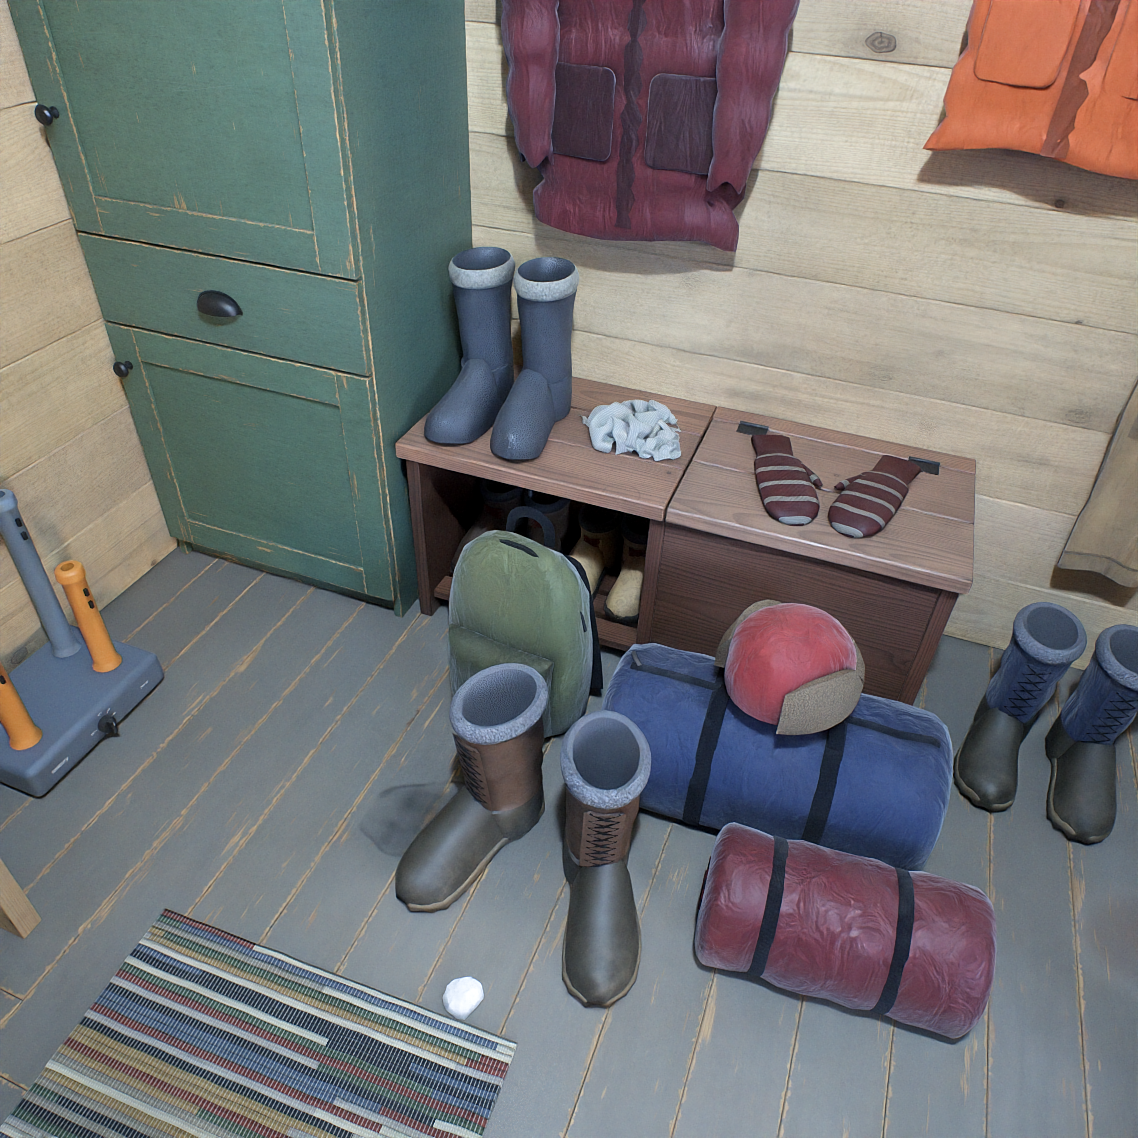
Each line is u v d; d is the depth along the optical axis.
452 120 1.648
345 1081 1.228
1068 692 1.884
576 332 1.898
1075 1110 1.235
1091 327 1.531
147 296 1.678
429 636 1.955
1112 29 1.194
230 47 1.327
